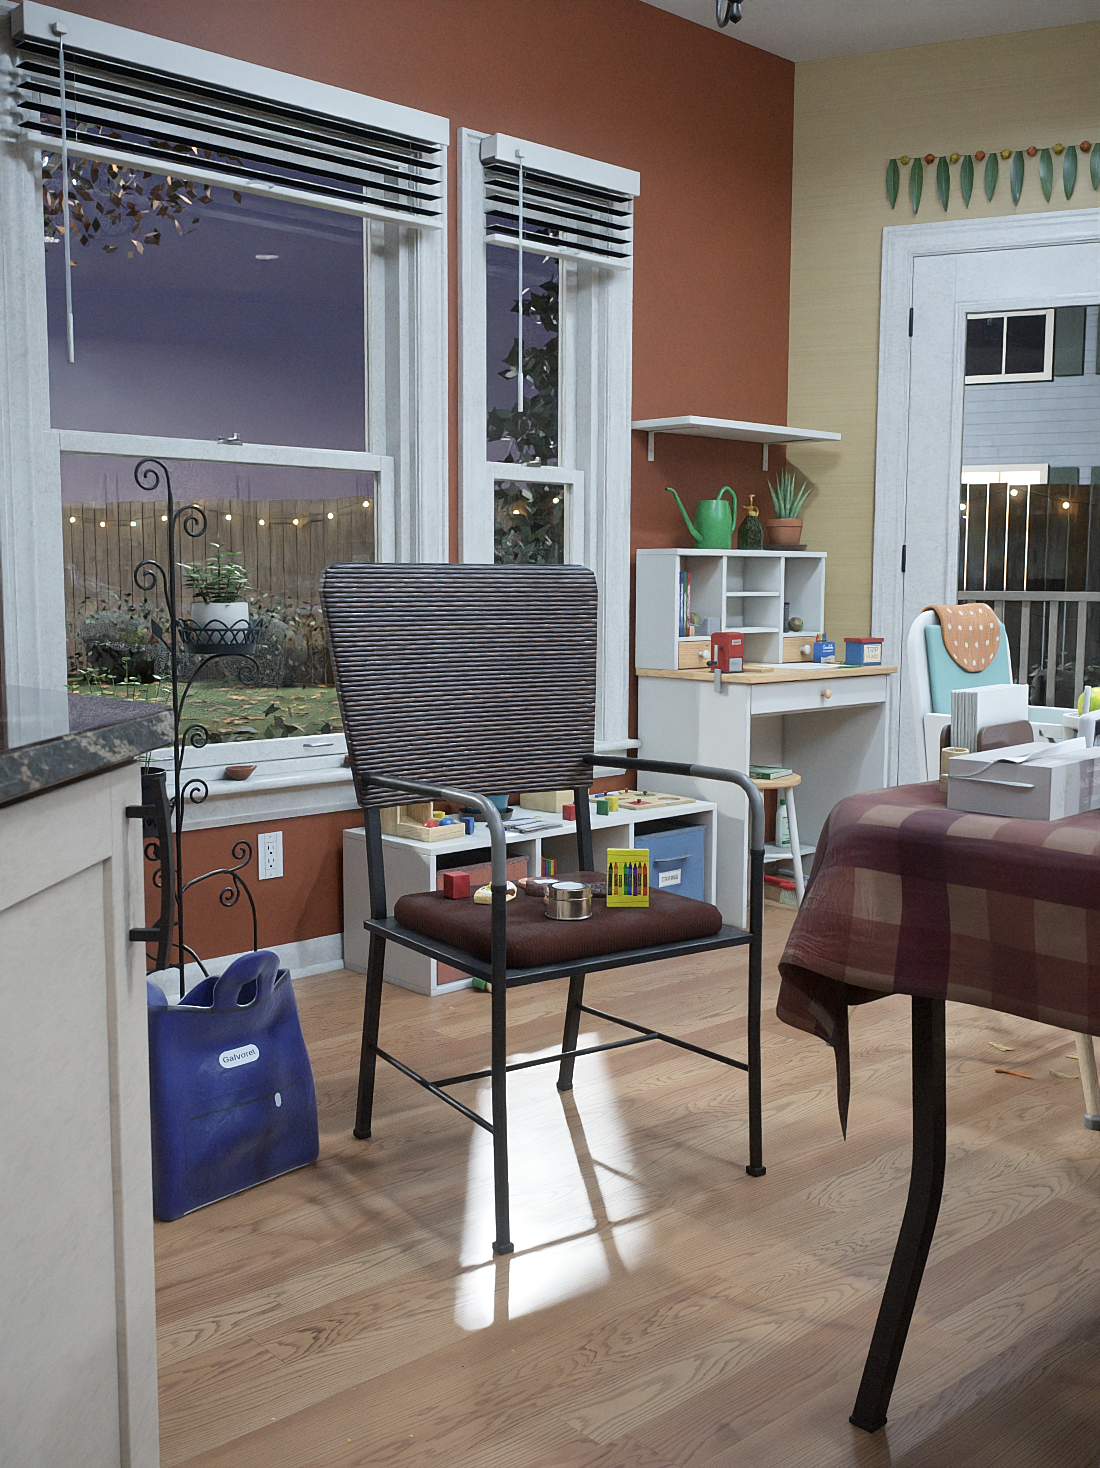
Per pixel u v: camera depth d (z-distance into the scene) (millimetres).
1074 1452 1711
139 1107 1150
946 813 1584
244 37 3419
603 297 4300
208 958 3558
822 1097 2875
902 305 4731
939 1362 1906
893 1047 3183
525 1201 2391
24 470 3131
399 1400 1813
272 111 3435
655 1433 1745
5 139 3044
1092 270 4511
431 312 3845
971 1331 1985
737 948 4025
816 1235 2272
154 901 3444
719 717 4253
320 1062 3068
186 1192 2321
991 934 1506
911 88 4666
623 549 4414
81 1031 1054
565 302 4310
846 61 4738
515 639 2749
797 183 4839
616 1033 3272
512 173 3955
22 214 3080
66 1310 1034
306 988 3617
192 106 3278
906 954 1559
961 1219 2331
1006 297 4617
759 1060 2484
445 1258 2190
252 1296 2072
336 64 3597
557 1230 2285
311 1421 1767
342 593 2532
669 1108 2812
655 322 4451
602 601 4394
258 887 3639
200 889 3526
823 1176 2496
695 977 3732
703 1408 1798
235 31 3402
